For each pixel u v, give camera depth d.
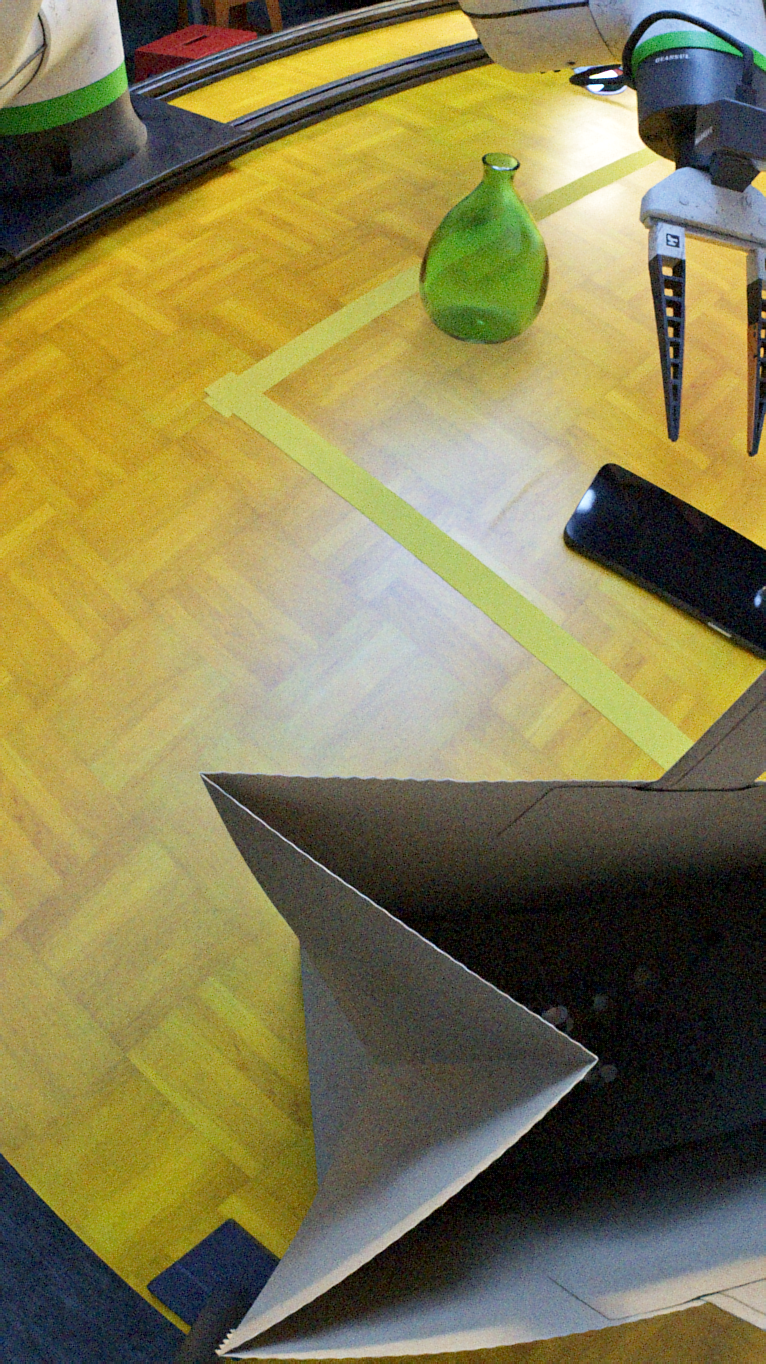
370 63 0.780
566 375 0.545
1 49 0.351
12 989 0.372
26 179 0.580
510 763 0.428
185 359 0.545
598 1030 0.366
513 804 0.128
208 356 0.546
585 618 0.464
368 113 0.714
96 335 0.558
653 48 0.384
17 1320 0.937
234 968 0.382
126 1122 0.347
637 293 0.591
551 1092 0.104
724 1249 0.108
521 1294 0.108
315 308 0.569
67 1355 0.916
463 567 0.476
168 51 1.708
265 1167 0.340
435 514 0.491
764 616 0.457
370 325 0.561
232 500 0.494
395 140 0.686
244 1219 0.328
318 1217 0.171
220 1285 0.297
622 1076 0.359
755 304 0.434
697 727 0.437
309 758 0.427
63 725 0.432
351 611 0.463
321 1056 0.352
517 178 0.660
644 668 0.452
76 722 0.433
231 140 0.625
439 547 0.481
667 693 0.446
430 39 0.825
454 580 0.472
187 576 0.471
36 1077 0.353
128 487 0.498
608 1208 0.192
